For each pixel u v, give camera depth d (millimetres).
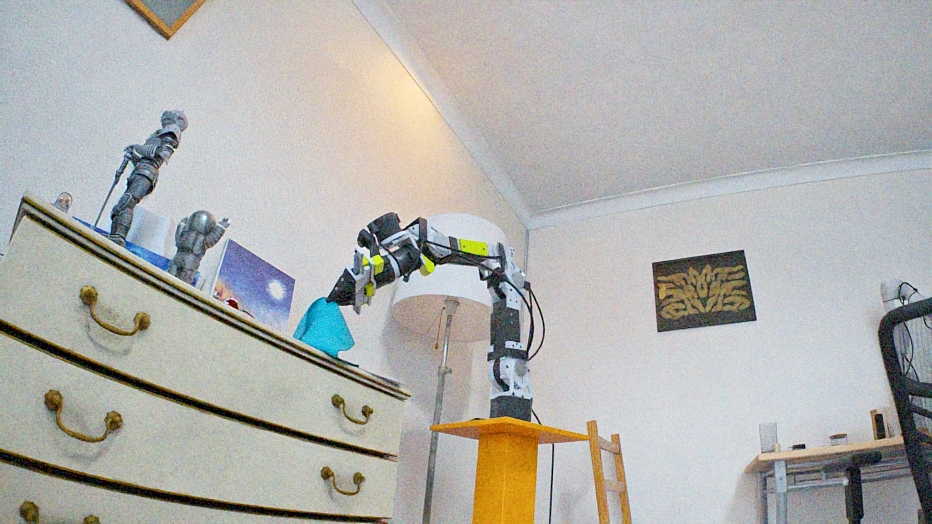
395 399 849
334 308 795
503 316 1066
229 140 977
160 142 489
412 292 1326
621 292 2442
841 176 2102
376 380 799
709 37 1578
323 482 644
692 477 1886
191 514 436
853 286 1874
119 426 367
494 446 948
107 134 662
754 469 1546
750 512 1704
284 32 1142
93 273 360
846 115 1789
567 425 2258
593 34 1649
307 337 714
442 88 1962
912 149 1861
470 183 2249
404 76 1768
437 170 1960
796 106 1818
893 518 1392
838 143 1971
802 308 1961
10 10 392
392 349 1543
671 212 2511
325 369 692
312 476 626
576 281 2597
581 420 2237
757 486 1738
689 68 1744
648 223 2548
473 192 2269
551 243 2791
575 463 2154
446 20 1620
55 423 298
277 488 561
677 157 2282
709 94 1860
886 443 1046
